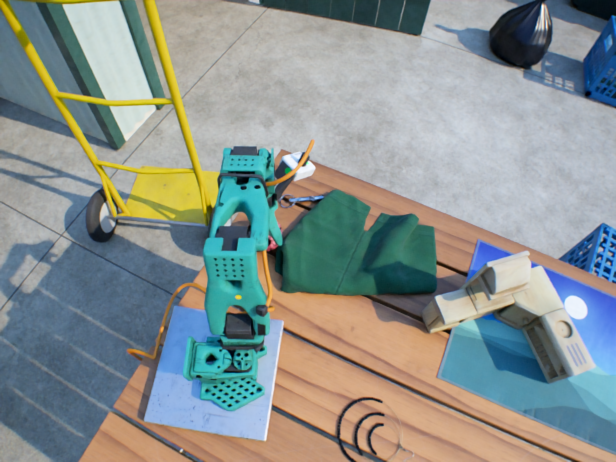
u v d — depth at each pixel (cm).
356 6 217.7
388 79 203.2
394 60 211.2
